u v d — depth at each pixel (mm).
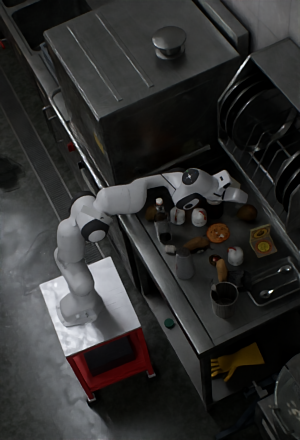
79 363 3371
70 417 3471
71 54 2669
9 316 3828
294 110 2391
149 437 3350
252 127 2392
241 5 2482
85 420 3449
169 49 2506
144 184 2425
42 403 3535
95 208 2379
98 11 2774
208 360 2735
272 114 2382
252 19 2451
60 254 2546
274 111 2374
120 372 3310
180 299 2715
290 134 2509
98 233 2361
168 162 2797
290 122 2429
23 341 3734
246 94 2319
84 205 2385
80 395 3521
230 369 3294
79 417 3463
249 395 2799
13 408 3548
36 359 3666
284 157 2462
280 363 3292
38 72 3511
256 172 2449
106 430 3405
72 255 2515
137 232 2909
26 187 4273
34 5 3848
